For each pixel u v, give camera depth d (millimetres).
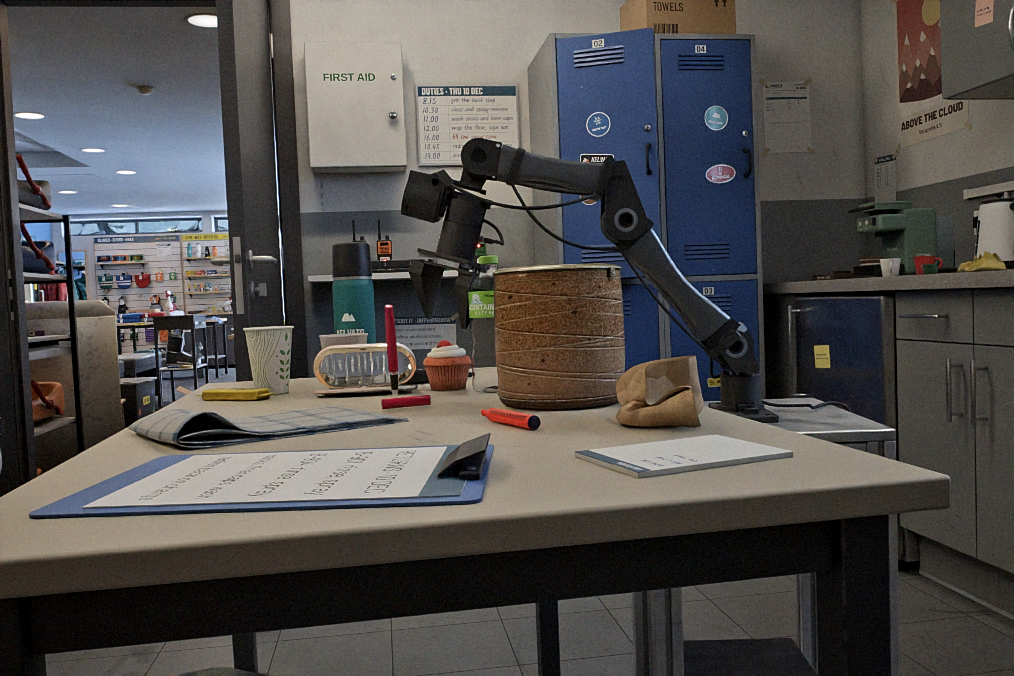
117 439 957
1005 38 2388
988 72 2461
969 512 2241
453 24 3376
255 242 2539
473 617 2371
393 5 3339
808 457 695
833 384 2818
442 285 3411
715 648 1499
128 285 13208
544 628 1733
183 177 10066
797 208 3621
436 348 1350
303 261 3327
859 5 3627
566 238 2998
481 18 3392
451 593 586
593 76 2941
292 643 2237
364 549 534
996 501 2139
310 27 3296
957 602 2323
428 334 3408
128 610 548
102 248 13235
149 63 5428
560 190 1329
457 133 3382
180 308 13444
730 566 623
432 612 584
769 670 1402
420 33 3359
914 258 2566
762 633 2174
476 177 1388
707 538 619
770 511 584
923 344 2401
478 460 695
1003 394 2097
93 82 5808
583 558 602
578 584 603
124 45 5041
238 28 2382
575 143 2970
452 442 843
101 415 4648
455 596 587
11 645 526
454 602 587
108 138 7666
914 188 3325
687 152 3055
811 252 3638
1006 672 1895
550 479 653
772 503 584
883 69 3488
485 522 548
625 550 608
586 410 1038
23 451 3239
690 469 661
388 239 3251
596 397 1048
